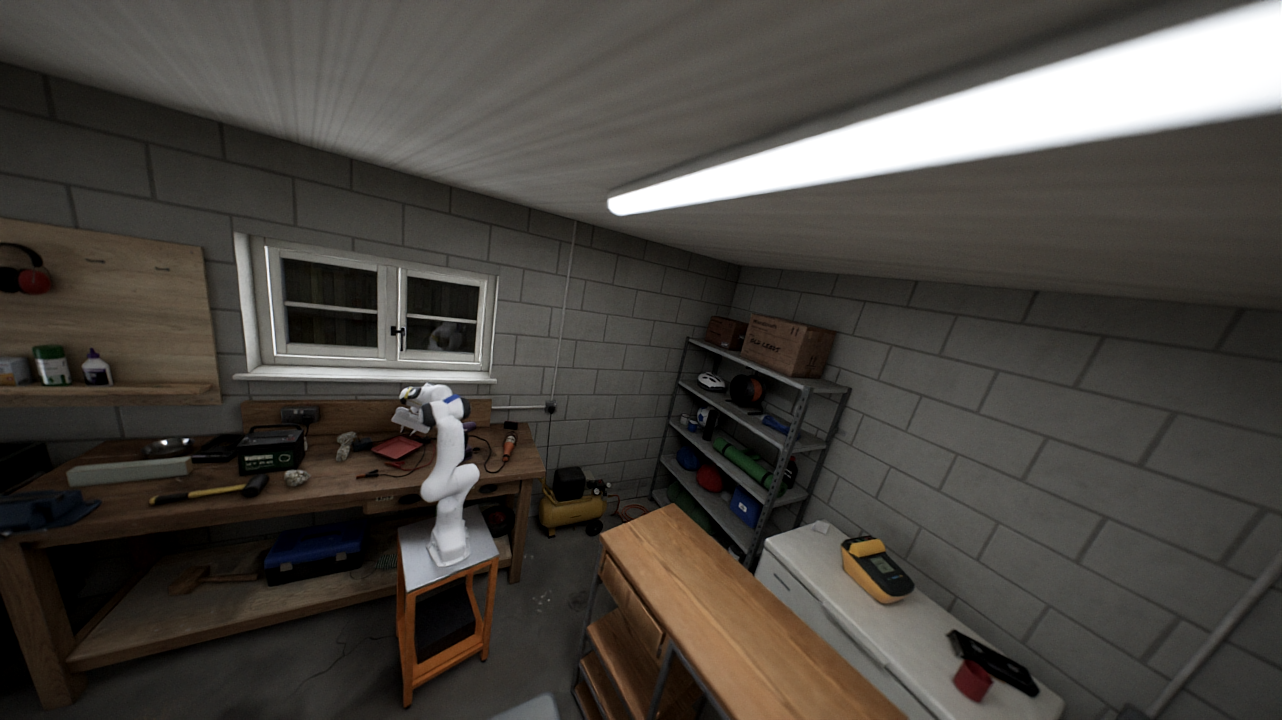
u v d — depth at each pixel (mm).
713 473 2756
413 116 858
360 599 1755
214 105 1149
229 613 1533
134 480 1348
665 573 1320
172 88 1047
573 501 2552
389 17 475
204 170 1420
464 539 1527
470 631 1690
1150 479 1192
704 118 576
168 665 1489
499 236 2013
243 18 556
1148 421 1201
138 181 1351
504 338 2213
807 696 995
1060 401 1376
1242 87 241
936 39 334
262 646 1617
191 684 1447
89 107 1250
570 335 2422
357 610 1847
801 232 1259
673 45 416
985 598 1537
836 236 1211
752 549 2156
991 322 1565
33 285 1258
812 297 2358
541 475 1949
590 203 1525
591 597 1514
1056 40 300
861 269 1829
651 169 894
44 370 1328
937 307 1743
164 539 1733
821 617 1544
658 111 584
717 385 2779
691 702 1526
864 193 762
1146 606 1186
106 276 1375
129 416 1541
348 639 1712
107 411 1505
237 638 1628
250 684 1482
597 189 1235
